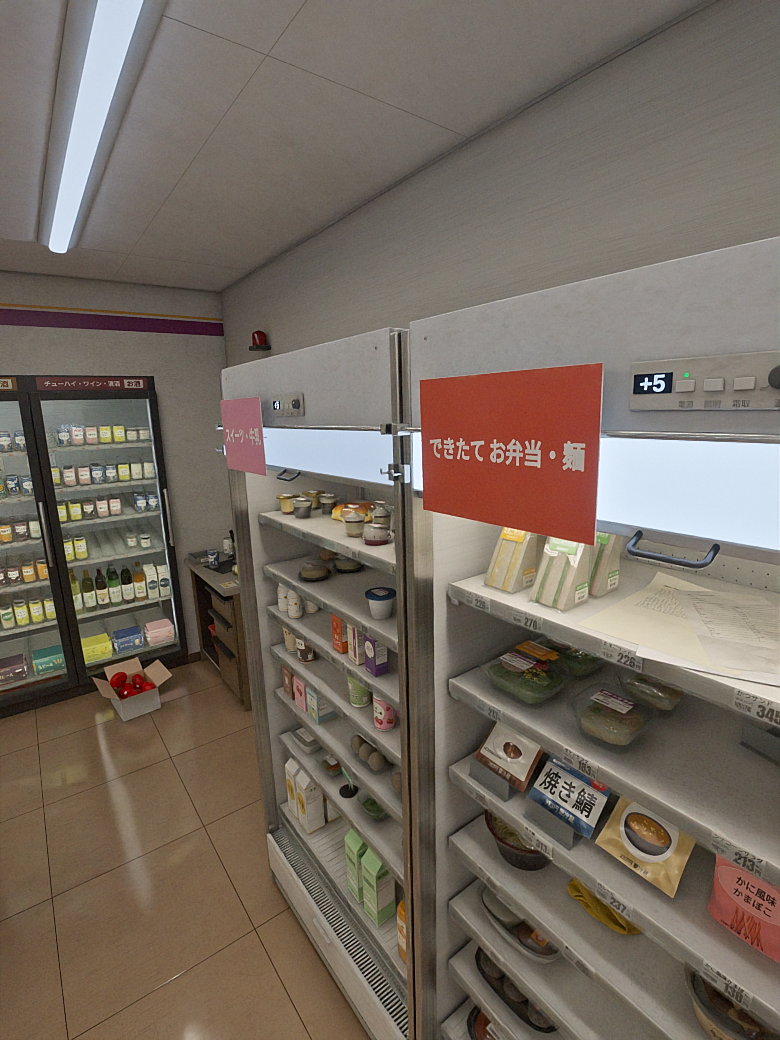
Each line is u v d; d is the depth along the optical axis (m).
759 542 0.455
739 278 0.435
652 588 0.882
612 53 1.176
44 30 1.038
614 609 0.795
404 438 0.849
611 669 1.001
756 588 0.886
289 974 1.611
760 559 0.464
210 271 2.964
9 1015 1.476
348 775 1.521
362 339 0.907
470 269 1.652
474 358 0.700
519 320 0.630
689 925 0.681
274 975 1.608
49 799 2.395
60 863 2.036
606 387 0.552
